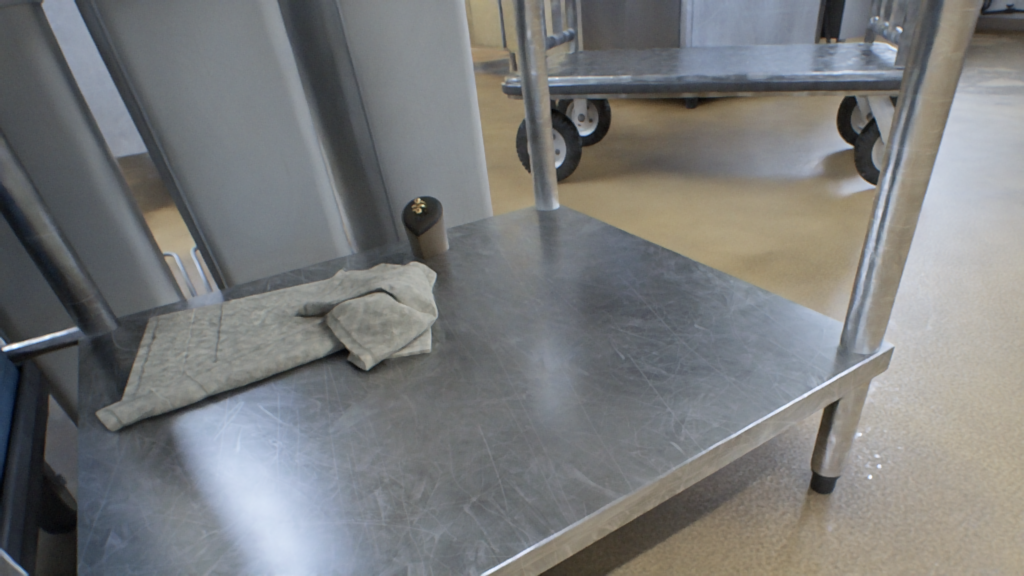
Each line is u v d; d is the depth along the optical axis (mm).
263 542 411
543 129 878
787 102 2625
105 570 398
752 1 2469
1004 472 713
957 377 876
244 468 476
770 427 508
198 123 760
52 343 665
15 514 456
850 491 701
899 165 462
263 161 823
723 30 2456
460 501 435
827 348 578
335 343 607
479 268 777
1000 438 763
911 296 1088
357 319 609
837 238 1328
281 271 911
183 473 475
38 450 553
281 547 407
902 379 878
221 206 822
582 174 1840
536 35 803
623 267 757
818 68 1441
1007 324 992
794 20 2650
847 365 553
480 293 716
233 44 740
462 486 447
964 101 2477
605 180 1776
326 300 677
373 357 580
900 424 795
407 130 913
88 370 616
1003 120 2172
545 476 452
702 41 2423
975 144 1919
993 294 1080
